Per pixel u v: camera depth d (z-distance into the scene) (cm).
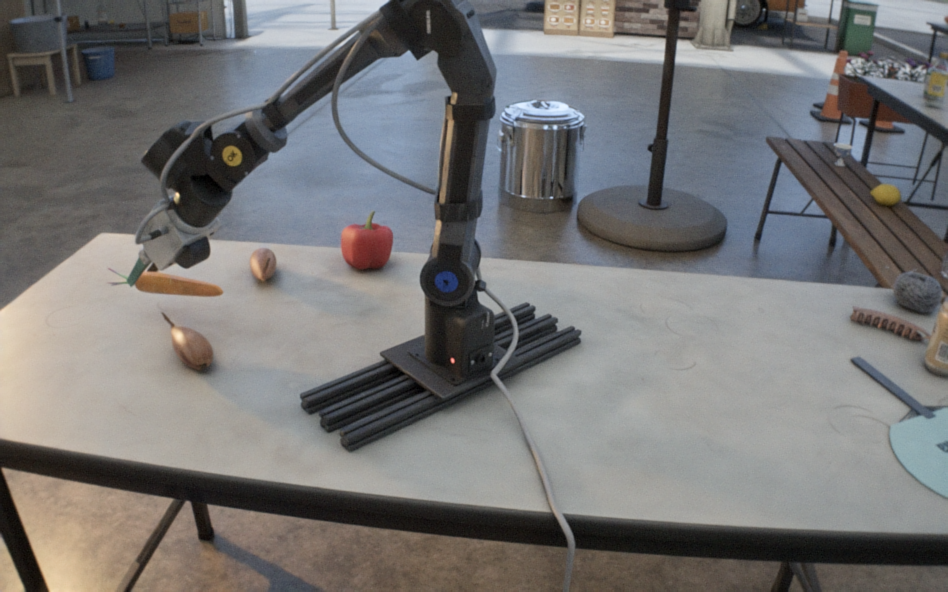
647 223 308.9
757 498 75.5
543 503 75.2
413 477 78.5
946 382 94.6
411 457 81.4
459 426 86.5
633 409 89.7
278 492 77.1
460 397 90.6
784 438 84.5
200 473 78.1
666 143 313.7
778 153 295.4
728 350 102.0
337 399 89.7
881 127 508.8
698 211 323.1
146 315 108.1
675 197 338.2
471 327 87.3
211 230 94.3
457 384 89.0
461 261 84.6
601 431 85.9
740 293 117.5
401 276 120.9
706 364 98.8
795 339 104.8
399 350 96.0
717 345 103.2
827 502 74.6
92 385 91.6
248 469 78.8
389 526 79.7
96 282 117.4
